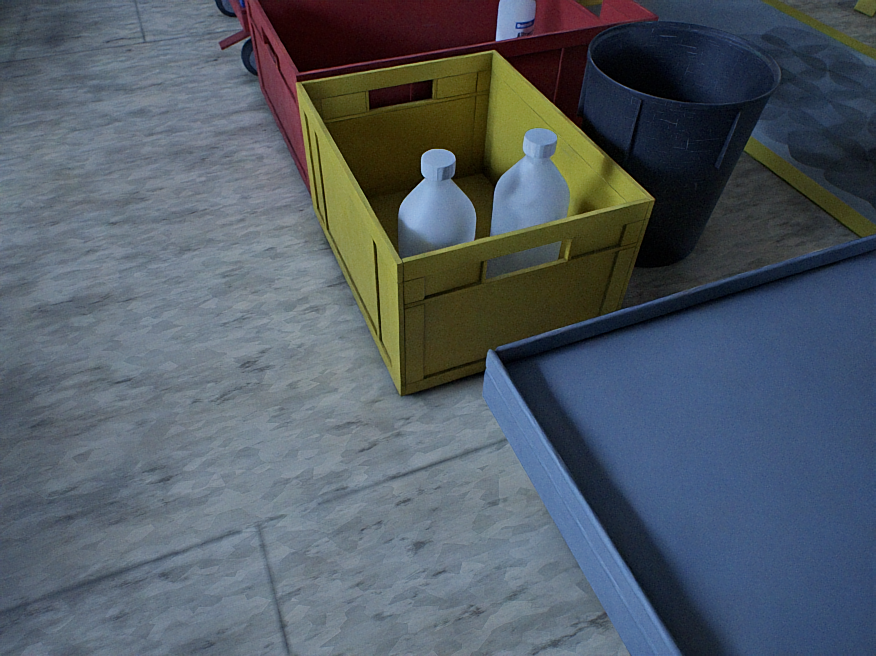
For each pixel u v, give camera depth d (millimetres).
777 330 645
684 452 546
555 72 1061
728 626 450
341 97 917
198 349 844
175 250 979
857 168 1154
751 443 554
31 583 634
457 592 634
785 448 551
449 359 775
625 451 546
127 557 653
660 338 636
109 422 764
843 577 475
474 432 762
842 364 616
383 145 996
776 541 493
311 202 1066
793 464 540
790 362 617
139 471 720
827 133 1234
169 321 878
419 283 661
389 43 1330
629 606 460
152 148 1171
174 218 1032
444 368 784
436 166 663
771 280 688
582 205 840
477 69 968
